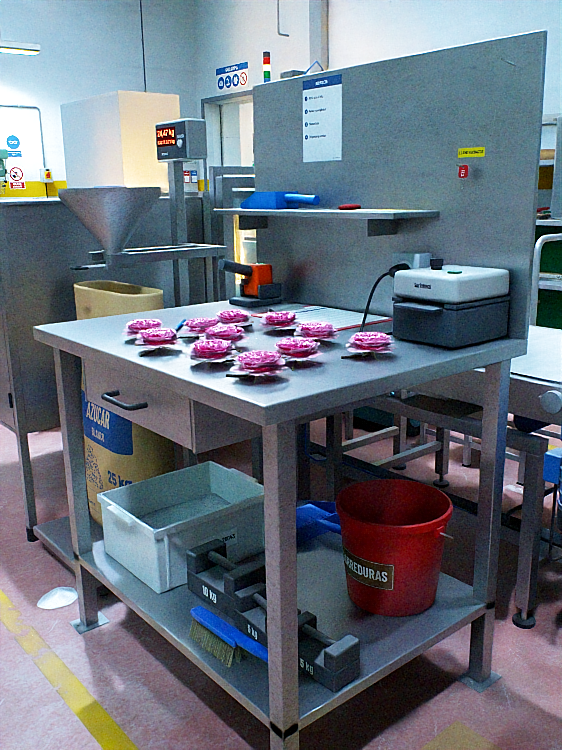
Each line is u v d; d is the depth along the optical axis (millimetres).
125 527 1826
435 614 1646
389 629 1593
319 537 2022
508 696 1701
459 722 1616
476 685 1736
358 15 5978
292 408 1146
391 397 2243
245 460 3228
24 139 6829
